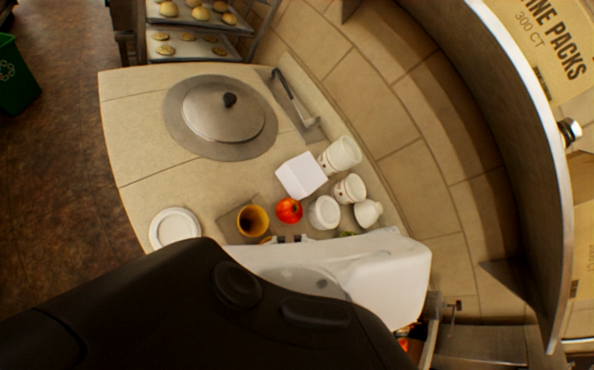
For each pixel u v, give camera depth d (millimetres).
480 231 377
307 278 73
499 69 125
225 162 374
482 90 218
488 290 376
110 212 692
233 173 376
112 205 711
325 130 664
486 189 337
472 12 99
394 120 480
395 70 406
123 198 220
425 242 547
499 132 235
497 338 270
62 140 563
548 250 124
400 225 588
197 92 377
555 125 75
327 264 97
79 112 669
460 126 343
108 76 247
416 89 391
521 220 249
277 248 123
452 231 455
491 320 368
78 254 493
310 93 633
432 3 161
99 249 584
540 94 80
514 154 200
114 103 248
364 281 66
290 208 359
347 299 71
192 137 342
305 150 556
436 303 403
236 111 421
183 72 389
